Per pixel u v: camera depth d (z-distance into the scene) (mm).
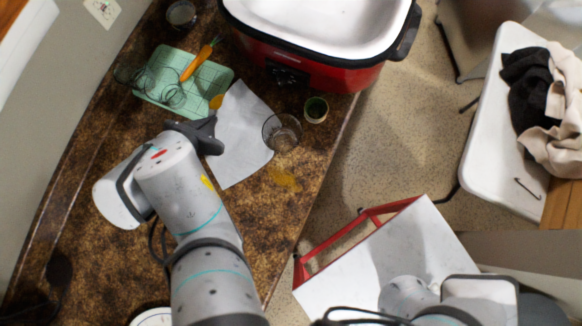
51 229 752
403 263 804
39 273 749
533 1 1045
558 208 866
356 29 739
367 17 742
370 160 1745
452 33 1705
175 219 456
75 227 790
